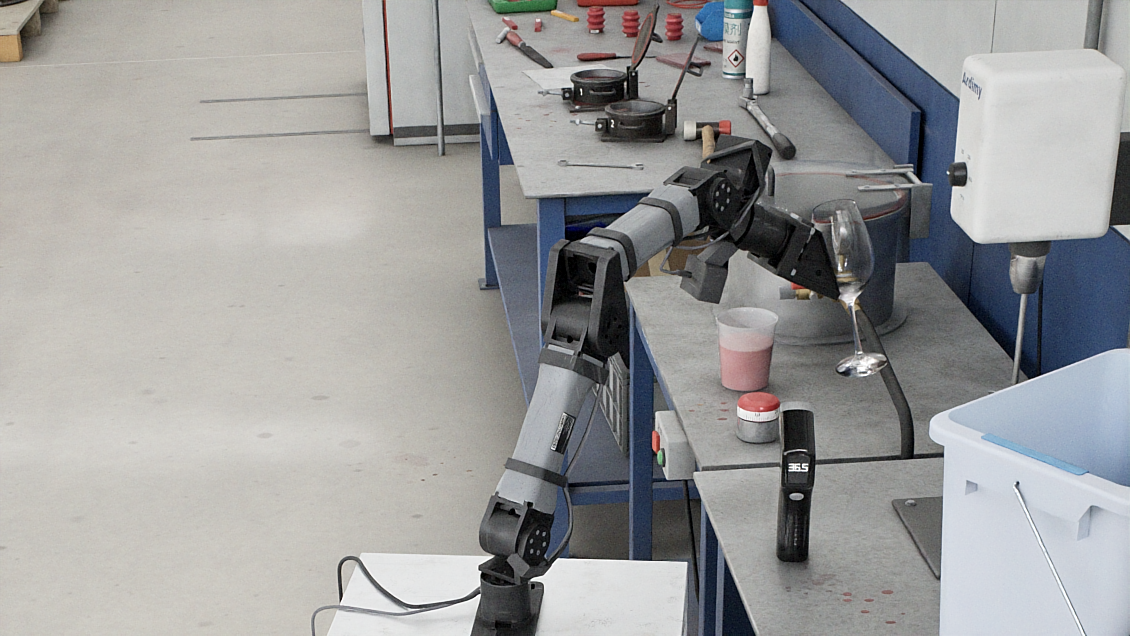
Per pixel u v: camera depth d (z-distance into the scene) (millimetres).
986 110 2115
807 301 3141
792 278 2483
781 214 2484
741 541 2434
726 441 2815
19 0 9088
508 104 4236
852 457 2753
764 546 2420
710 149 3722
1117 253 2715
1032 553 1864
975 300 3379
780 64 4498
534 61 4603
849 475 2601
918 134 3617
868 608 2268
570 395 2265
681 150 3857
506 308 4977
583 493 3978
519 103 4241
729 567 2382
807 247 2458
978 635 1966
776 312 3169
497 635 2298
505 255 5363
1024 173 2147
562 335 2277
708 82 4362
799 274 2483
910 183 3256
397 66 6993
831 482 2583
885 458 2757
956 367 3047
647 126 3920
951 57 3431
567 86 4362
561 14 5041
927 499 2508
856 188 3294
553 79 4428
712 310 3315
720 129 3894
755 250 2468
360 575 2470
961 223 2223
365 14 6951
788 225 2460
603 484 4015
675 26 4743
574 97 4222
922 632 2213
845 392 2968
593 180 3686
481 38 4851
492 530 2283
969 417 1936
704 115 4099
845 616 2253
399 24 6922
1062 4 2869
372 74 7055
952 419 1921
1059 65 2115
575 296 2281
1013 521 1869
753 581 2337
